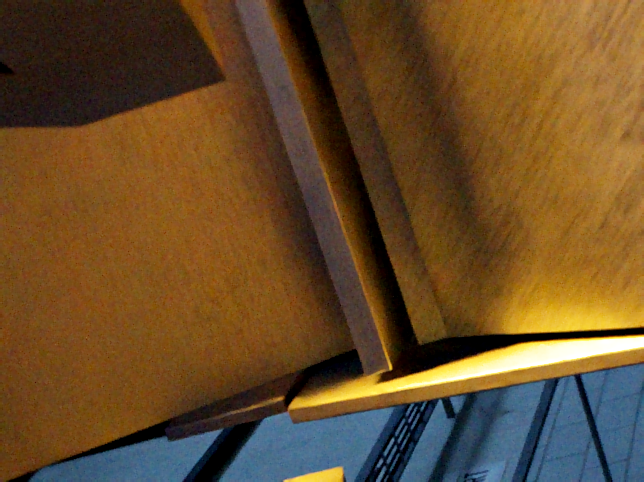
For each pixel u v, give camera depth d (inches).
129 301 21.40
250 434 371.88
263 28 19.08
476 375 19.56
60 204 20.92
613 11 16.99
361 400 20.38
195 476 342.90
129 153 20.89
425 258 20.54
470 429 324.62
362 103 19.98
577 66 17.61
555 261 19.09
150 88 3.84
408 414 314.11
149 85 3.81
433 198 19.97
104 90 3.73
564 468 288.85
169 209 21.16
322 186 19.67
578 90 17.75
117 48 3.38
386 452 328.73
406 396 20.09
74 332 21.39
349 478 321.69
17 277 21.08
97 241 21.12
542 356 19.33
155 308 21.48
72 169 20.83
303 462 340.48
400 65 19.35
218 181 21.16
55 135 20.68
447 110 19.17
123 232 21.14
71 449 21.80
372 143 20.15
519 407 327.03
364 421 352.47
